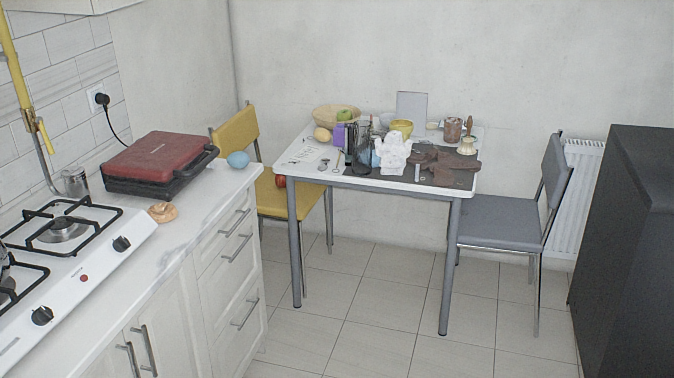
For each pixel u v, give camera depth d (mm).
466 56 2442
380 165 2117
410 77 2557
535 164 2590
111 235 1380
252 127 2648
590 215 2286
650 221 1641
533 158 2579
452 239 2174
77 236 1374
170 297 1496
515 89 2451
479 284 2736
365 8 2464
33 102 1591
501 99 2489
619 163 1963
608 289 1939
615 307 1842
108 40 1859
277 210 2441
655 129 2073
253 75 2776
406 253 2967
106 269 1320
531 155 2575
